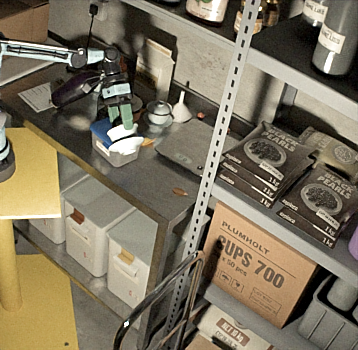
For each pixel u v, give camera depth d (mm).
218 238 1636
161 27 1942
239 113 1901
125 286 1999
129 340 2114
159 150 1722
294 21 1392
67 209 2018
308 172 1601
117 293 2070
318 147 1581
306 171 1603
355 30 1073
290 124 1783
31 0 2070
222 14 1511
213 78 1902
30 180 1610
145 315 1886
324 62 1141
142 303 1266
